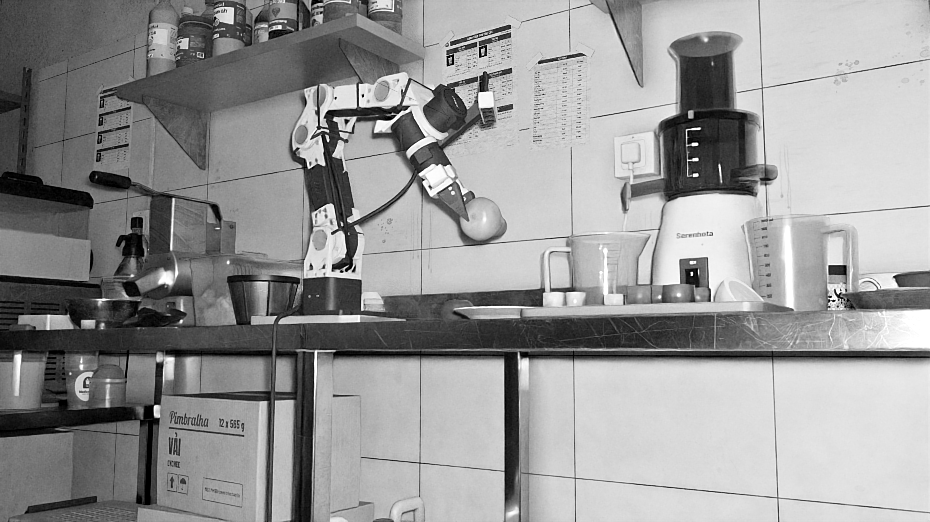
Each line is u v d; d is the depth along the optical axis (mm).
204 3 2506
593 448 1649
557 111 1766
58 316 1977
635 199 1647
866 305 906
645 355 1605
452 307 1372
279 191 2236
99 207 2718
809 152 1466
